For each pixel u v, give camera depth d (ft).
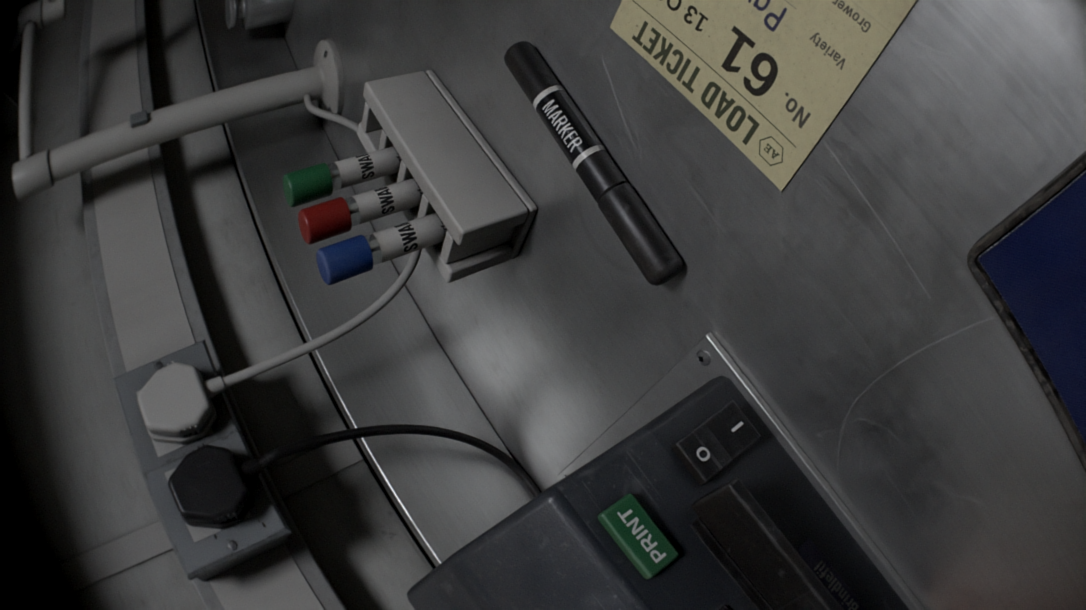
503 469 1.480
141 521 0.991
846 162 0.682
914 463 0.725
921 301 0.665
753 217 0.798
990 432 0.637
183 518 0.871
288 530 1.008
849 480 0.808
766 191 0.772
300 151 1.735
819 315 0.771
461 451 1.457
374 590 1.228
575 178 1.016
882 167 0.653
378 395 1.438
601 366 1.124
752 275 0.828
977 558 0.682
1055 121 0.495
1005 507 0.639
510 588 0.674
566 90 0.968
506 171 1.129
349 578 1.216
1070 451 0.561
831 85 0.659
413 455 1.392
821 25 0.642
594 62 0.907
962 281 0.621
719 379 0.889
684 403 0.838
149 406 0.917
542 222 1.115
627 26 0.835
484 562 0.686
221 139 1.723
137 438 0.916
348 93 1.606
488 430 1.525
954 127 0.578
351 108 1.615
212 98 1.382
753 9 0.694
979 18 0.518
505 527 0.687
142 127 1.221
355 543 1.278
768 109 0.727
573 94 0.959
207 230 1.532
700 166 0.832
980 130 0.558
